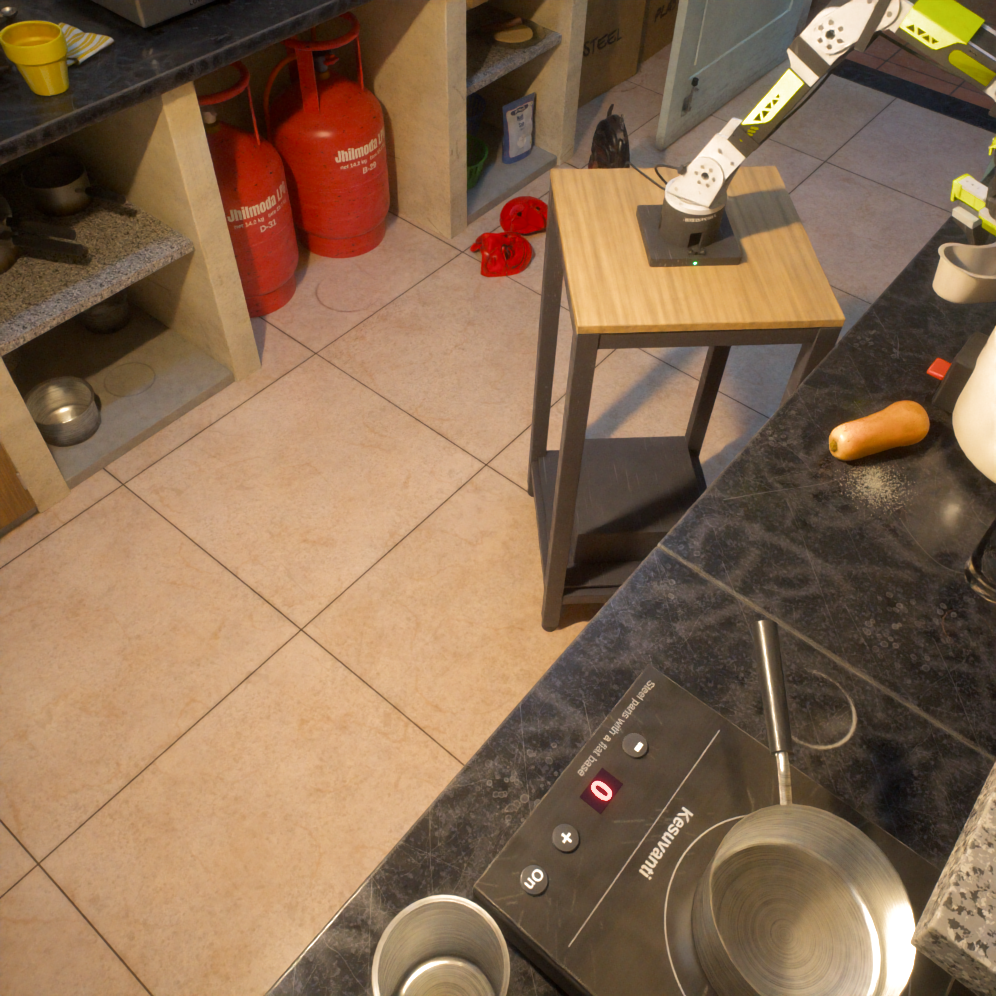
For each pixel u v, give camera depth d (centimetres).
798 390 129.2
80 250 197.1
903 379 131.4
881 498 117.1
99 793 173.7
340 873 166.0
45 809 171.5
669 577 108.1
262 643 194.9
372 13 253.5
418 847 87.4
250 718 184.1
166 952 157.0
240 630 196.7
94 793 173.7
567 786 85.3
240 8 198.0
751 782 86.2
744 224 151.1
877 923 77.7
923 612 106.3
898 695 99.5
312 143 249.6
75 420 218.7
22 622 196.3
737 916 78.4
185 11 191.3
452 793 90.8
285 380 245.6
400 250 284.0
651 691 91.7
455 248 285.7
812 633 104.0
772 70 366.2
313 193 261.3
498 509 220.1
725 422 241.6
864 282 281.6
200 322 237.0
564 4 279.3
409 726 184.1
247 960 156.6
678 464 198.1
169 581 204.0
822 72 117.3
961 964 39.6
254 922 160.4
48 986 153.6
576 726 95.7
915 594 107.9
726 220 149.1
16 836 168.3
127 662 191.1
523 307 268.8
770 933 77.7
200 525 214.0
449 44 243.5
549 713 96.5
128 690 187.1
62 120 167.7
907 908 72.5
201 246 212.0
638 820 83.6
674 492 193.0
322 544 211.7
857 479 119.0
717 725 89.7
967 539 113.4
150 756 178.5
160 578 204.4
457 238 289.0
